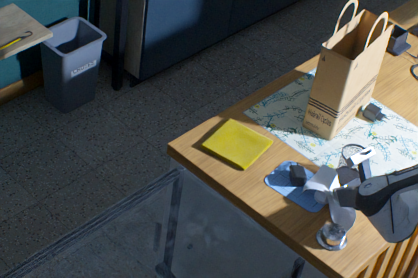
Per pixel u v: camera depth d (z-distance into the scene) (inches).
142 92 157.91
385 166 96.16
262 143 95.69
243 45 173.15
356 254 85.64
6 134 144.92
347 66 91.06
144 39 149.17
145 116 152.94
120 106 154.14
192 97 158.61
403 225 78.25
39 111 150.40
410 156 98.01
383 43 97.45
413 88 108.15
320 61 92.94
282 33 178.21
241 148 94.88
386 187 76.66
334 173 92.56
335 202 89.37
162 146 147.60
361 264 84.72
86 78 148.79
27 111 150.01
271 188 91.27
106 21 154.81
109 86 158.03
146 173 142.18
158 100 156.75
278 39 176.35
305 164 94.78
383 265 92.50
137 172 142.09
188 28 157.34
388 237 79.16
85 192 137.17
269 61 170.13
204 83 162.19
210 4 158.35
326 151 96.80
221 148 94.41
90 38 148.66
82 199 135.94
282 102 102.45
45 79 149.10
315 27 181.59
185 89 160.12
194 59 167.49
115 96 156.09
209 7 158.67
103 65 162.54
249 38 175.28
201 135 96.23
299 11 185.54
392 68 110.85
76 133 147.33
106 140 146.96
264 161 94.31
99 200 136.26
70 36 149.90
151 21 147.49
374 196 76.68
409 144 99.61
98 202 135.90
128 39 152.43
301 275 87.83
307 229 87.42
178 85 160.75
